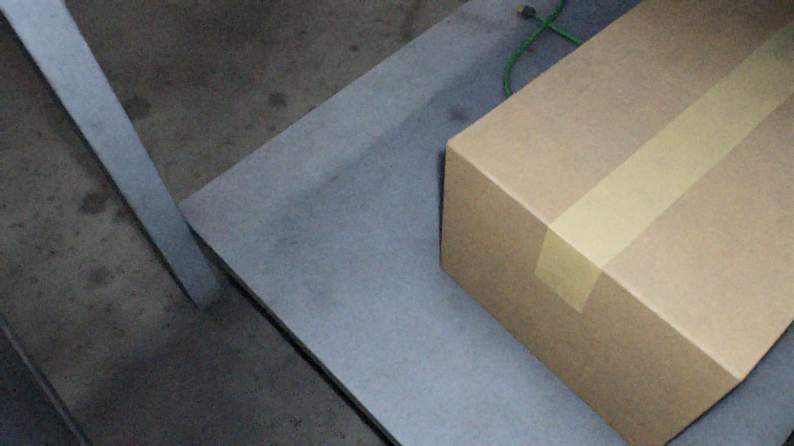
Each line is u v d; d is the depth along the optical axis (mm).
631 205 463
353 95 808
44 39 467
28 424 507
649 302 421
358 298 653
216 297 832
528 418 581
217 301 834
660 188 470
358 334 631
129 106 1032
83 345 807
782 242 442
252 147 975
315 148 763
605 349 497
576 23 867
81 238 896
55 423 586
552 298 515
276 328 811
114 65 1085
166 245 701
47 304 841
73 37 482
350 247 686
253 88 1044
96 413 759
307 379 773
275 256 683
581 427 575
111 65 1085
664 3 582
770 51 543
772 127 498
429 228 696
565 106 518
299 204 719
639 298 425
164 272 861
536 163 487
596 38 560
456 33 864
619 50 551
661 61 542
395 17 1127
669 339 424
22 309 838
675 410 471
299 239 694
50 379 784
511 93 794
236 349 797
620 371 499
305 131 778
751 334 407
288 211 715
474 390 597
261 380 774
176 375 781
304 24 1125
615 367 502
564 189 473
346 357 619
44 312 835
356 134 773
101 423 752
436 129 773
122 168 592
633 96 521
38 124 1017
